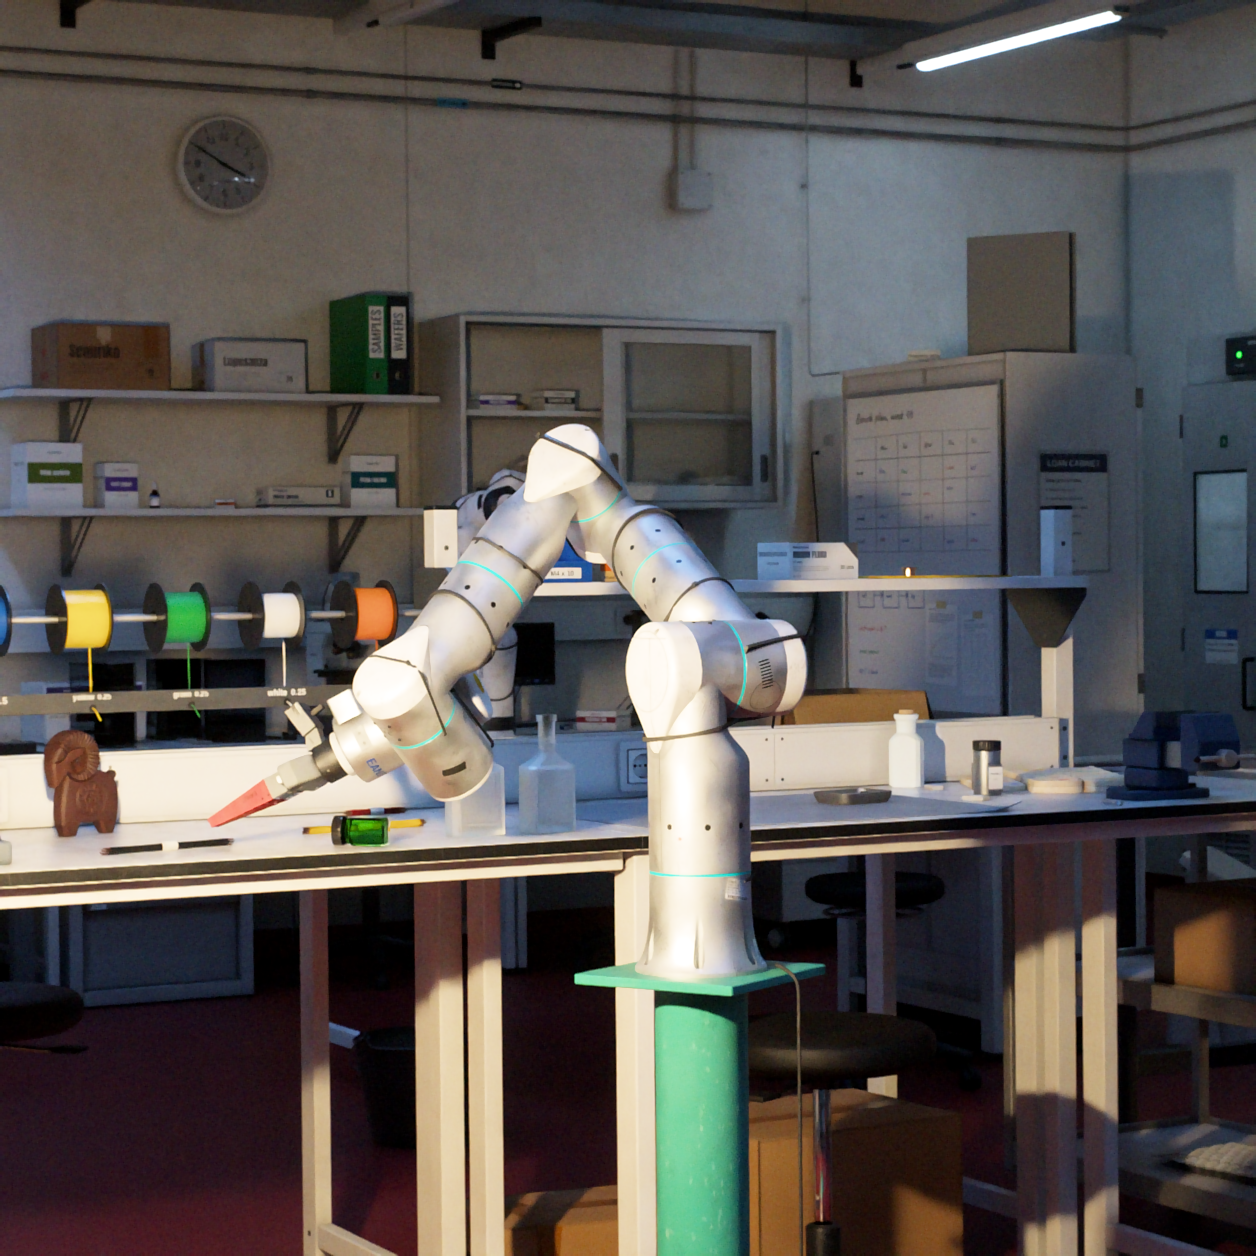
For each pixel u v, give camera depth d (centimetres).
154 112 971.7
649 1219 425.2
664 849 369.5
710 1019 368.7
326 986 529.4
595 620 1039.1
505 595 389.3
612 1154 662.2
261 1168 650.8
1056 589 528.2
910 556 815.7
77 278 960.5
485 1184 467.9
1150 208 1139.7
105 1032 844.8
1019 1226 544.9
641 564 388.1
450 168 1020.3
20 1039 477.2
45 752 426.4
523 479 786.2
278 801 403.3
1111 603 791.4
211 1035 837.3
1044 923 533.9
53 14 955.9
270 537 991.7
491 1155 468.1
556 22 1005.6
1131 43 1148.0
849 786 509.3
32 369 949.4
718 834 368.1
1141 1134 586.5
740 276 1073.0
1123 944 647.5
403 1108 669.2
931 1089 739.7
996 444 779.8
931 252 1110.4
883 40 1058.3
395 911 1013.8
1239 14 1092.8
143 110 970.0
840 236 1092.1
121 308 967.3
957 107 1115.0
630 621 1039.8
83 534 946.7
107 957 895.0
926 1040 452.6
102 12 963.4
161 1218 601.7
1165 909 549.8
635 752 487.0
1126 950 588.7
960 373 796.5
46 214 955.6
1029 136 1130.1
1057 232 790.2
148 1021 864.5
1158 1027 834.0
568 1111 715.0
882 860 582.7
